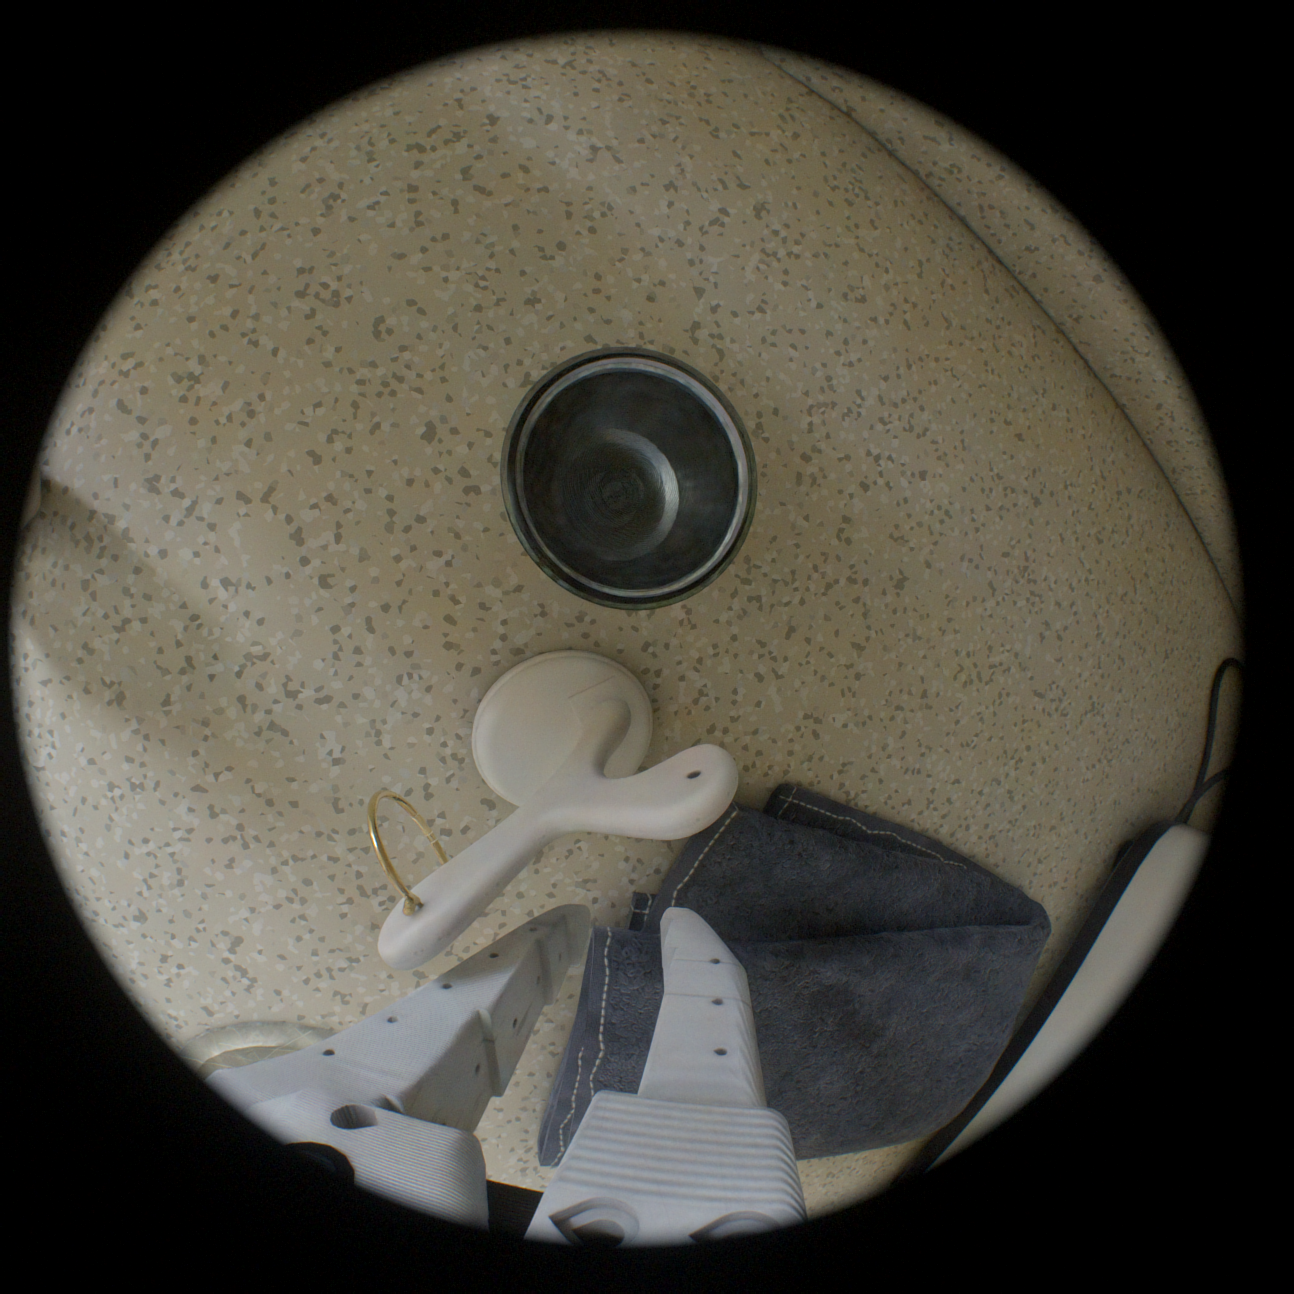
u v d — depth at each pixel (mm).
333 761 139
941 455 178
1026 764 202
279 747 135
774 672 169
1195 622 231
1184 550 223
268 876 137
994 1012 169
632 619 156
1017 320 183
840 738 178
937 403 176
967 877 185
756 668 167
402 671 141
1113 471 203
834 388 166
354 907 143
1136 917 194
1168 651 224
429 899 80
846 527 171
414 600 141
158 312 116
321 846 140
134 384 117
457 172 132
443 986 78
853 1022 158
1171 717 230
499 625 147
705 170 149
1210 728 241
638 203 145
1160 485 214
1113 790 221
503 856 86
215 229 117
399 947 71
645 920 159
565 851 157
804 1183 200
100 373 114
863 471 171
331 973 143
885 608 178
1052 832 211
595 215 142
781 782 173
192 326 120
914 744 186
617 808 85
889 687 181
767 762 171
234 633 130
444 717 145
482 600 145
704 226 151
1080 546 200
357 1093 52
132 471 120
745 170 152
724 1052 63
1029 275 176
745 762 169
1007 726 197
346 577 136
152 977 129
